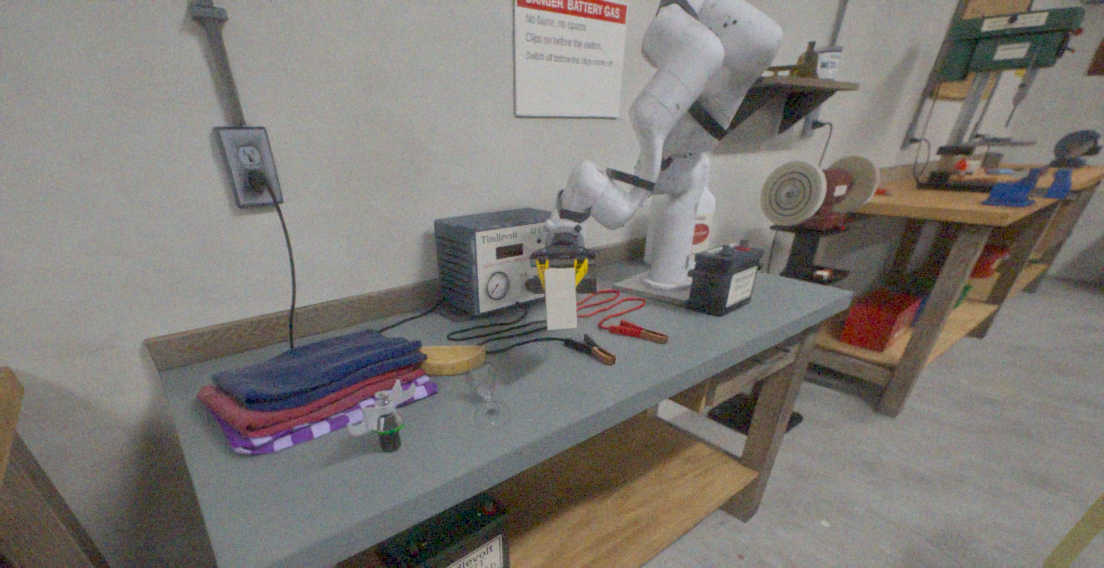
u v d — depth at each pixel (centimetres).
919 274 351.1
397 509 55.3
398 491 56.9
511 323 104.0
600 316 108.3
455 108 101.5
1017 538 155.6
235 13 74.5
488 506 107.5
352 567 120.3
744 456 154.2
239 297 90.9
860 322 232.7
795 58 168.3
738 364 109.3
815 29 168.6
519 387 79.2
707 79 79.1
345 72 86.5
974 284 327.4
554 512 136.9
